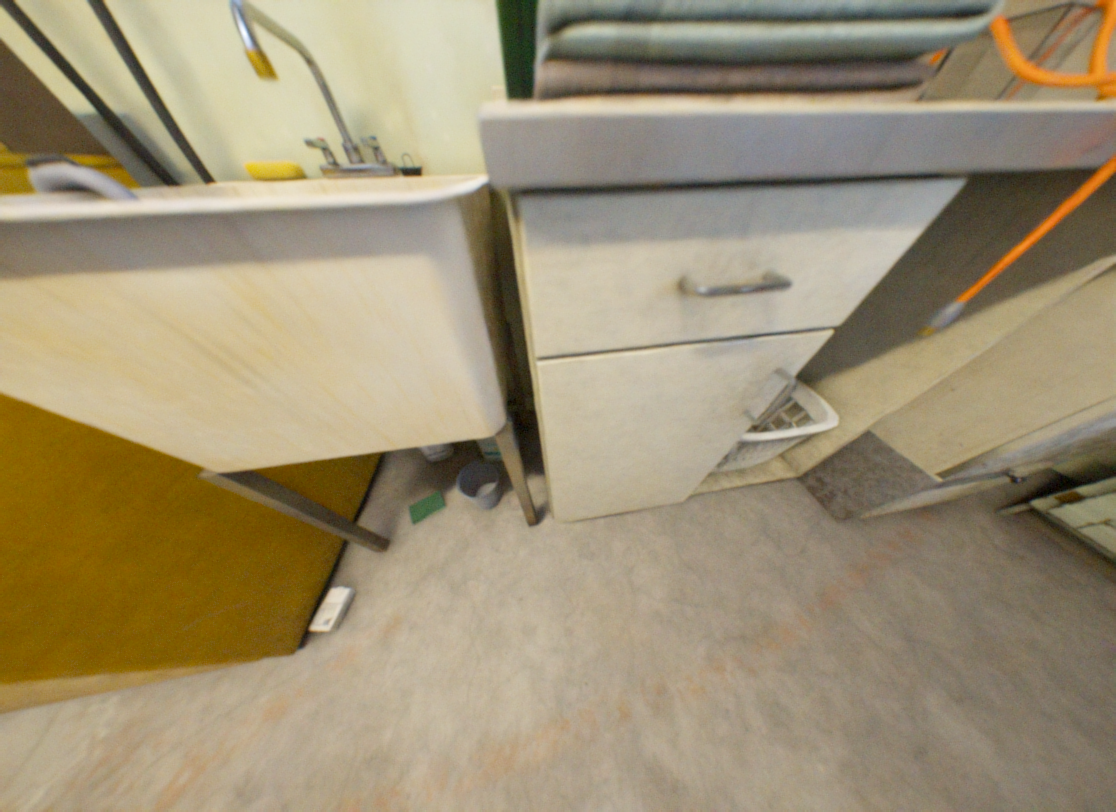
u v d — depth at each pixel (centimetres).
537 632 63.4
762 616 64.7
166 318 22.1
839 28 18.0
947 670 57.3
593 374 32.3
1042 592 67.1
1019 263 41.1
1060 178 37.2
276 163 48.2
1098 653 58.7
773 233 23.0
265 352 25.9
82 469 35.2
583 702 55.0
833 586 68.9
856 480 74.4
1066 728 51.2
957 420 55.0
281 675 58.8
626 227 20.8
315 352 26.8
